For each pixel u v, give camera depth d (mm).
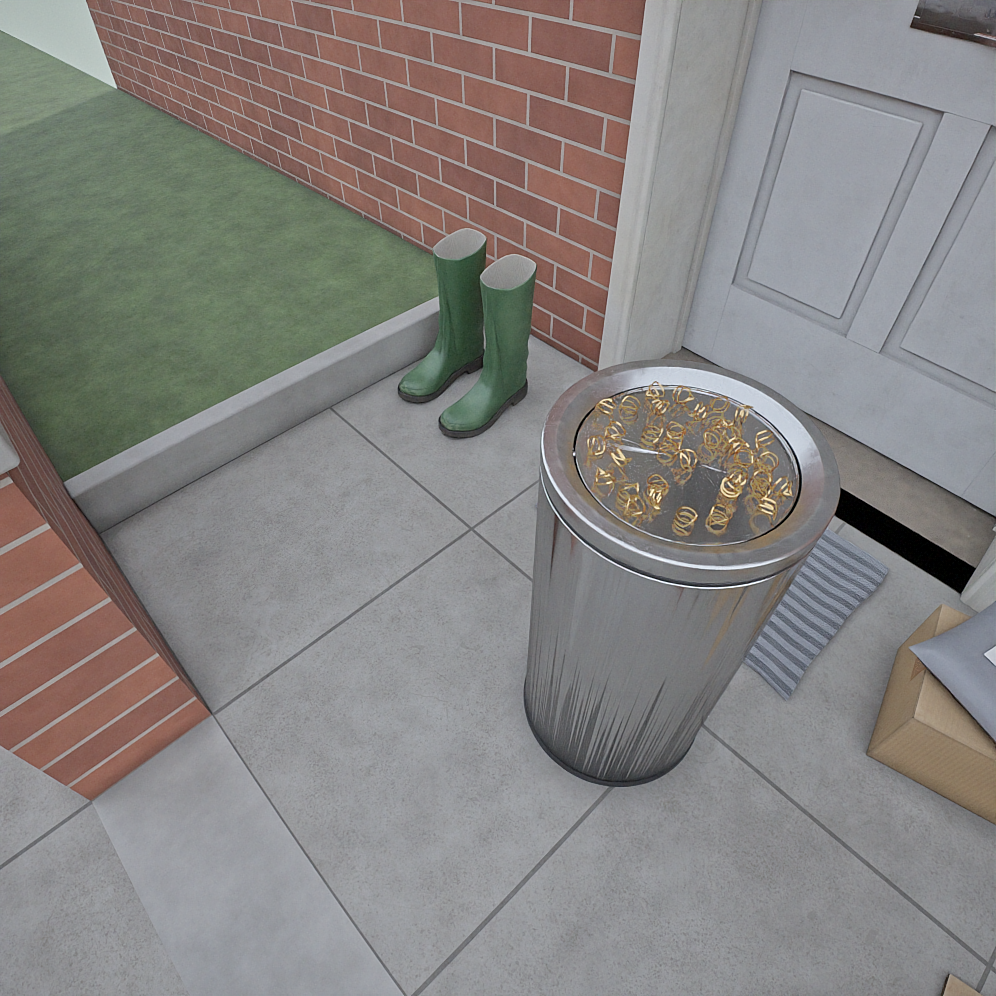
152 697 940
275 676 1118
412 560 1287
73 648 786
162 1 2400
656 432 670
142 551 1302
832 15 1081
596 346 1644
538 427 1552
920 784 983
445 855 926
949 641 936
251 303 1792
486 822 957
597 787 991
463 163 1643
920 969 815
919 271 1209
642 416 690
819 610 1195
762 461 645
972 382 1253
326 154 2112
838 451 1496
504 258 1400
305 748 1032
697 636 626
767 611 639
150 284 1874
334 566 1278
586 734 872
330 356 1550
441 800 979
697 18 1071
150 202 2278
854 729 1047
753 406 694
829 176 1245
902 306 1271
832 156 1220
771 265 1444
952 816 948
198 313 1761
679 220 1406
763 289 1500
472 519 1359
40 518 663
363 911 875
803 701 1082
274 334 1686
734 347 1635
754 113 1281
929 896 875
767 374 1603
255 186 2351
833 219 1285
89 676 830
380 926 863
